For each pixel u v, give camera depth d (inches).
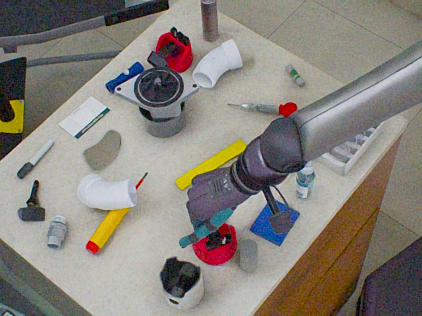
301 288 58.54
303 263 54.19
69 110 58.18
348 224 59.81
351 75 103.43
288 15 109.76
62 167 55.45
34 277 54.74
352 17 109.00
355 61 104.69
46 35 70.86
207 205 45.21
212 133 56.44
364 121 39.31
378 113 38.91
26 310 58.40
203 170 54.54
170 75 54.18
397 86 37.94
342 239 61.19
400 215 91.75
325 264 61.14
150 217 52.91
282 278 50.87
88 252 51.69
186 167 54.96
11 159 56.03
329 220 52.87
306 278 58.00
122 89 53.90
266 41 60.95
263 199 53.26
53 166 55.53
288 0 111.33
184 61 58.73
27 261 51.63
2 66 100.90
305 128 40.44
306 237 51.54
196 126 56.84
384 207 92.43
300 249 51.09
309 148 40.62
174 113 54.16
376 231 90.76
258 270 50.42
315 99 57.67
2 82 99.52
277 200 52.80
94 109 58.03
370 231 70.17
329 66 104.43
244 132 56.36
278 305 55.10
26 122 101.72
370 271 88.07
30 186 54.71
